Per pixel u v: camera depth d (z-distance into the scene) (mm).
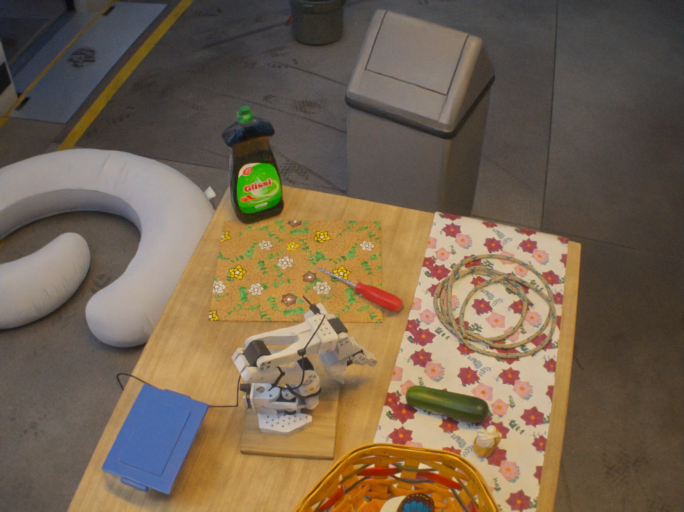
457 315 1404
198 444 1227
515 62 3382
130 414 1178
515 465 1192
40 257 2288
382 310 1412
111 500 1151
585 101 3184
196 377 1317
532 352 1335
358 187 2393
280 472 1193
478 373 1317
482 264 1487
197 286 1457
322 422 1240
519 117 3092
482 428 1242
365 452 1077
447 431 1240
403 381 1309
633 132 3043
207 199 2518
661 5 3883
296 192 1631
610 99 3202
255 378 1068
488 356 1341
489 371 1319
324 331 1107
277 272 1476
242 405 1279
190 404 1193
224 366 1333
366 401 1284
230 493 1167
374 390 1298
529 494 1155
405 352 1350
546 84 3265
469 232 1542
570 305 1416
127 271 2236
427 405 1240
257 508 1149
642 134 3035
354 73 2111
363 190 2391
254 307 1419
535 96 3198
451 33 1990
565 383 1298
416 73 2037
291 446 1209
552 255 1501
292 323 1397
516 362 1330
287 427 1217
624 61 3430
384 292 1400
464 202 2522
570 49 3481
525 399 1278
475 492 1060
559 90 3235
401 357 1343
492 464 1195
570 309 1410
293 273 1474
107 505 1144
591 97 3207
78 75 3372
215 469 1196
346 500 1109
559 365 1324
